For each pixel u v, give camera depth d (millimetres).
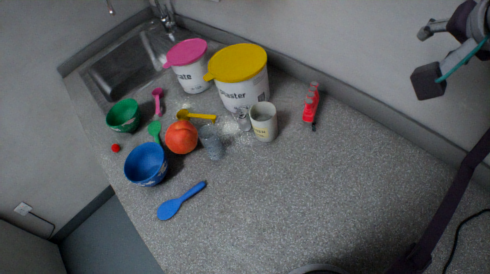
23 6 790
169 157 642
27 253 1121
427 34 247
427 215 428
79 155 1359
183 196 555
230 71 600
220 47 905
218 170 591
